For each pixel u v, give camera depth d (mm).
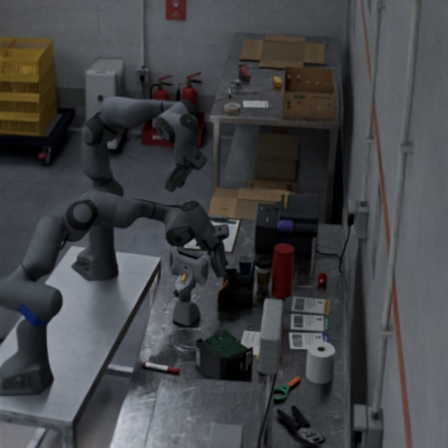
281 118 5696
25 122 7411
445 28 1946
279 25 7374
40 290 3463
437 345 1812
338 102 5957
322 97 5656
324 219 6064
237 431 2470
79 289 4252
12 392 3580
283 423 3248
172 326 3749
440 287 1823
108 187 4210
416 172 2332
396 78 3013
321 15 7310
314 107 5684
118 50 7581
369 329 3523
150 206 3801
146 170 7210
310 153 6968
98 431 4588
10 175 7086
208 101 7671
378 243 3358
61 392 3605
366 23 4874
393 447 2450
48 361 3626
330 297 3961
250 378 3466
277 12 7335
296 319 3808
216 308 3869
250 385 3299
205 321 3785
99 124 3965
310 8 7297
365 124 4512
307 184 6508
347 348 3494
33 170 7170
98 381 3741
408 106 2389
